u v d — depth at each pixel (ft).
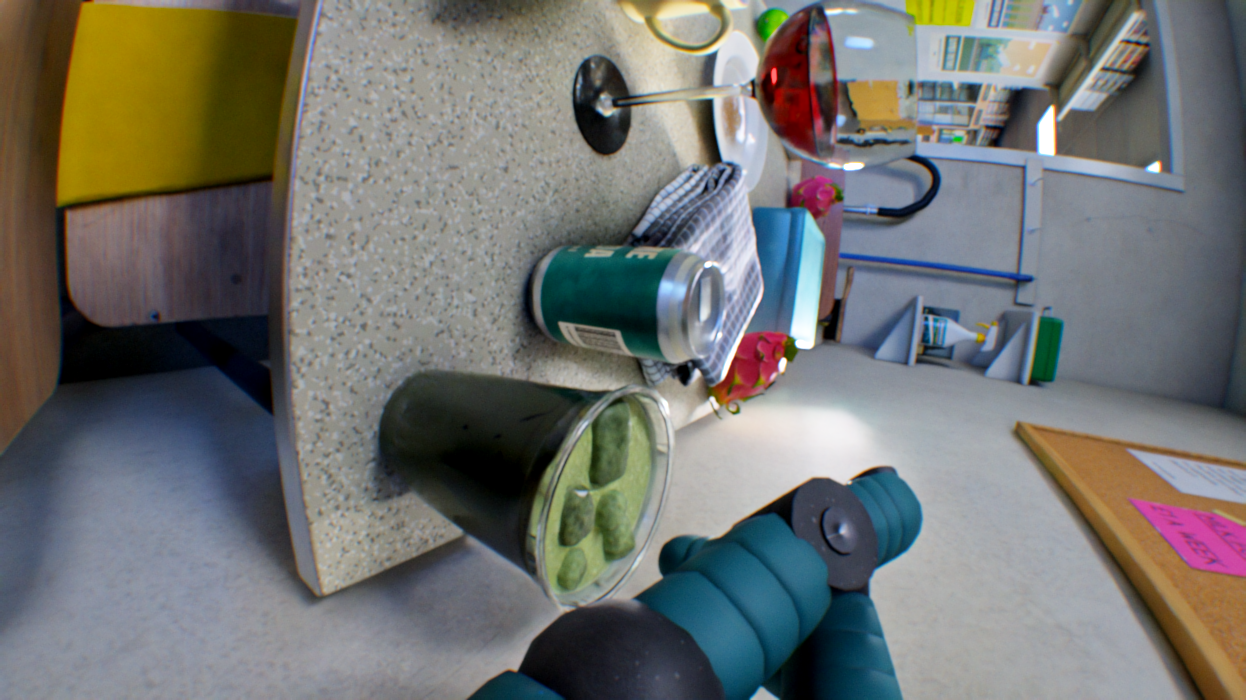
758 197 2.221
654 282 0.821
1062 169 4.347
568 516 0.565
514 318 0.978
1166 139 3.568
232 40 0.980
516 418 0.591
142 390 1.582
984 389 3.491
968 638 0.716
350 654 0.609
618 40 1.104
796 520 0.188
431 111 0.714
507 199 0.904
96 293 0.821
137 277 0.918
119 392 1.497
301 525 0.635
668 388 1.662
